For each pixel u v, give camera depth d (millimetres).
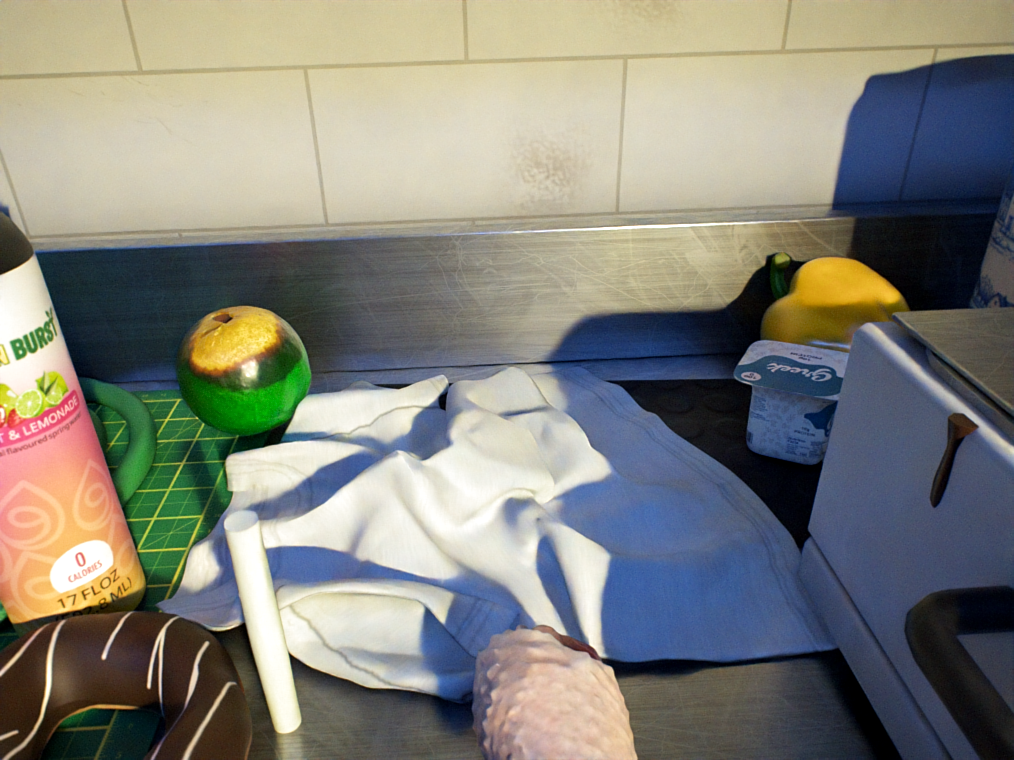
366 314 519
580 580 323
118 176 491
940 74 488
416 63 468
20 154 481
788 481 411
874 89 491
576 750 228
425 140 491
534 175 506
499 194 511
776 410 409
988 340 248
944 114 501
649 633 317
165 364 530
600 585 323
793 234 508
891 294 453
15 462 270
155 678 280
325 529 359
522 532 360
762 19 466
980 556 215
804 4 463
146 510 405
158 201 501
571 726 233
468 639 304
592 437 449
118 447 459
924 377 243
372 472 358
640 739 283
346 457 408
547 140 495
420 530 340
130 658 284
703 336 543
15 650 279
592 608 316
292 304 513
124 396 483
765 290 527
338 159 494
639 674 308
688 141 501
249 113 477
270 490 418
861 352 275
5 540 283
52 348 272
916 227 510
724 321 538
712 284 523
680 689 302
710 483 404
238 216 509
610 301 525
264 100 473
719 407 480
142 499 414
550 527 345
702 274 519
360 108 479
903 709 259
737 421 465
